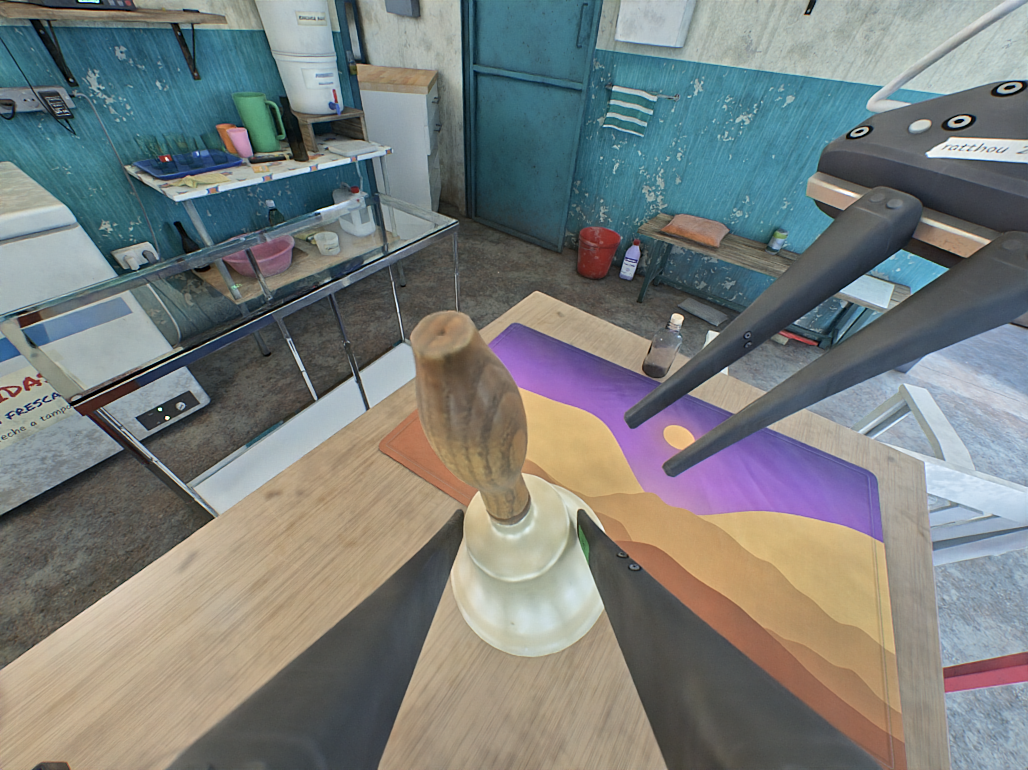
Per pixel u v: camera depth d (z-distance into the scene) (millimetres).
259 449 1440
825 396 137
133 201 1508
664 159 2192
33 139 1253
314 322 2051
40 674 289
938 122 139
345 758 53
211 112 1573
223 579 343
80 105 1298
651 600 83
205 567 349
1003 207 123
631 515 410
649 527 402
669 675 65
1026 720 1025
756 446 489
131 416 1351
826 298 155
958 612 1210
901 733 295
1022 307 119
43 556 1155
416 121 2300
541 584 148
